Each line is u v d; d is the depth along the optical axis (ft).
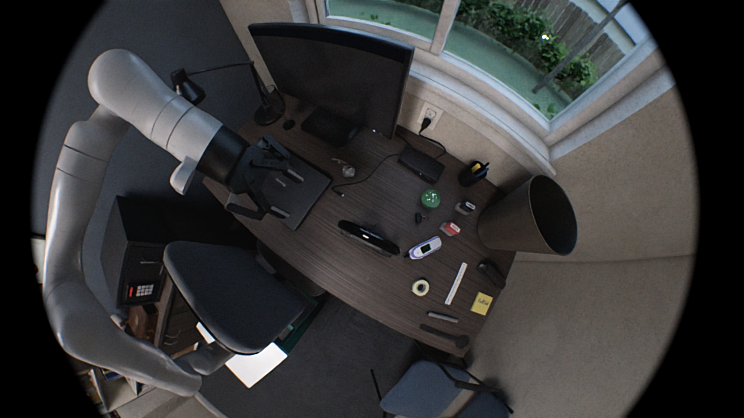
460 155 2.079
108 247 0.888
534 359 1.555
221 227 3.453
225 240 3.080
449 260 1.876
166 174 1.974
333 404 3.178
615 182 0.647
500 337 2.618
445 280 1.825
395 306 1.767
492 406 1.361
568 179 1.129
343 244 1.919
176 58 1.117
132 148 1.173
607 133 0.516
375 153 2.162
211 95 2.074
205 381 2.993
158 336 1.388
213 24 1.216
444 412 2.164
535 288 2.543
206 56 1.521
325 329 3.774
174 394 1.592
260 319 1.270
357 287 1.816
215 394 2.884
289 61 1.354
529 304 2.462
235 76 2.254
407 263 1.874
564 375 0.869
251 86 2.717
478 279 1.817
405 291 1.805
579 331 1.111
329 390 3.313
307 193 1.969
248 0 1.011
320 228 1.956
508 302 3.068
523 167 1.512
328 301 3.944
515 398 1.280
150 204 1.822
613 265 1.023
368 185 2.068
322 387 3.333
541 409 0.757
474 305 1.719
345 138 2.167
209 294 1.055
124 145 1.022
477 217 1.987
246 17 1.299
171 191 2.206
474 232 1.946
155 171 1.732
